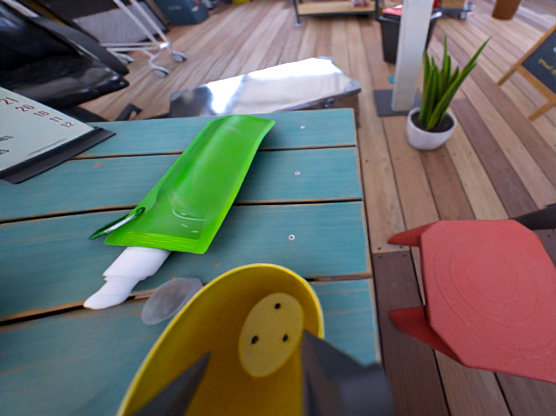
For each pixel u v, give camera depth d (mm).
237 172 284
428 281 420
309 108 1052
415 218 922
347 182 303
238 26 2673
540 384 598
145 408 97
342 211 271
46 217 279
